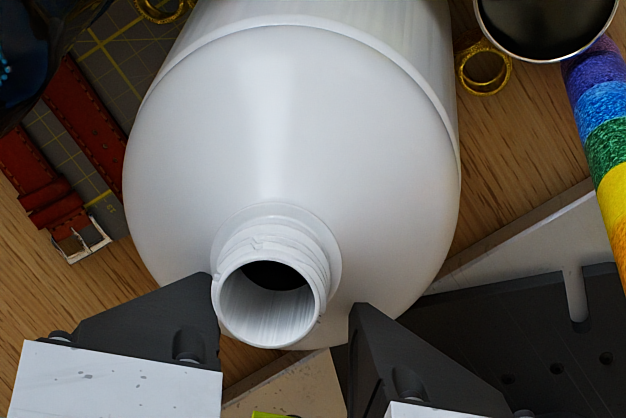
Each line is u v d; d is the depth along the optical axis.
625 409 0.539
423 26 0.370
